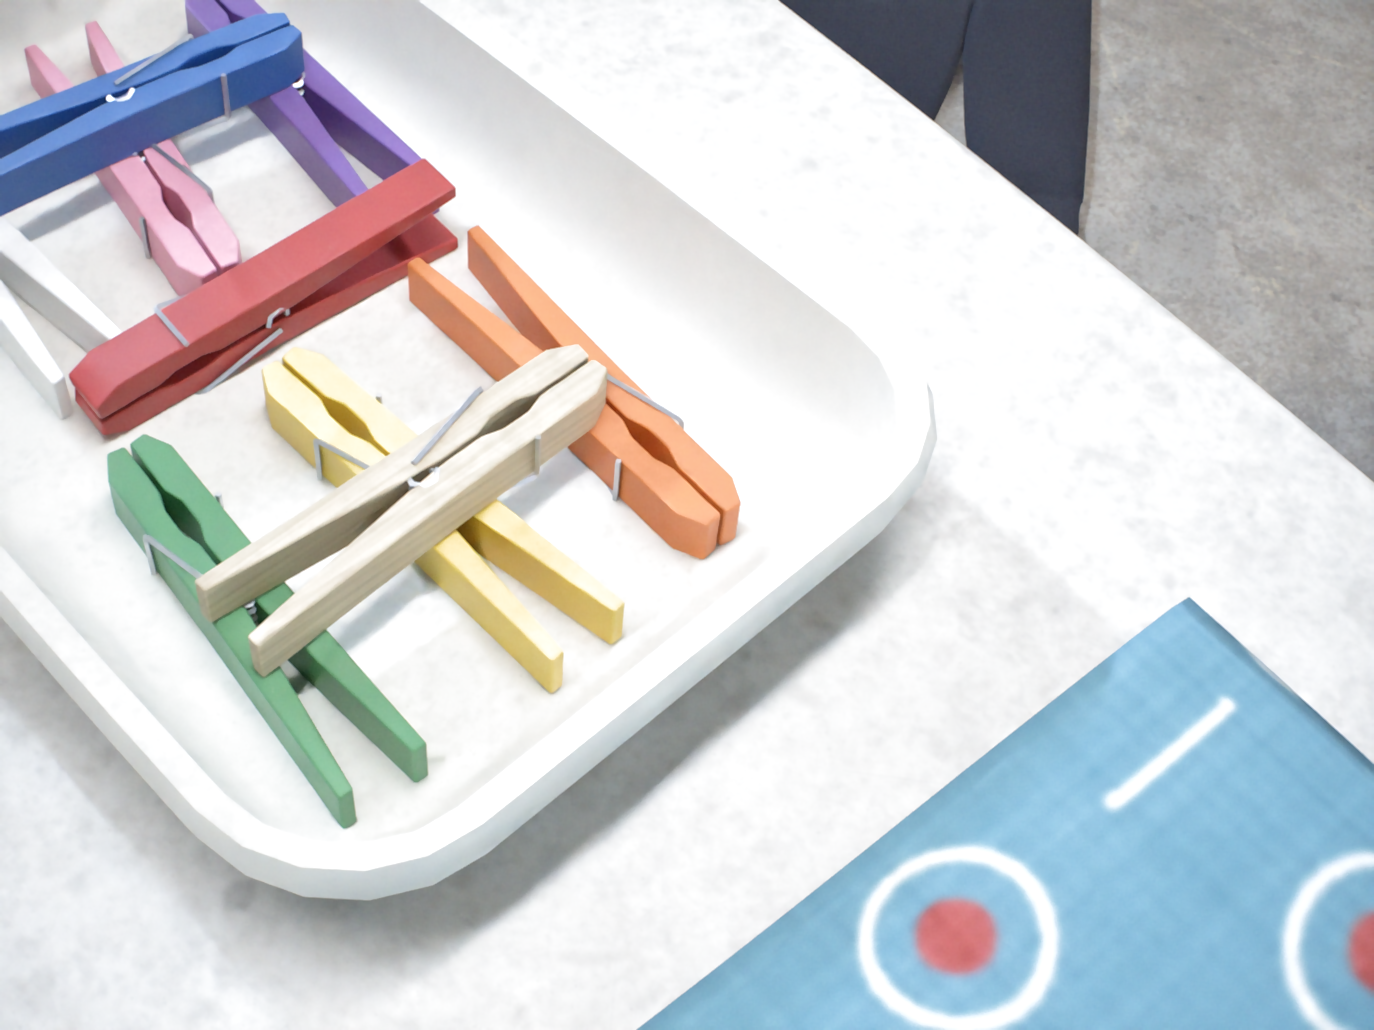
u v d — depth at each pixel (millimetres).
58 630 317
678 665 322
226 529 349
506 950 323
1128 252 1481
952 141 445
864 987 317
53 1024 308
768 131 441
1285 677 367
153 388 370
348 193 401
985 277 420
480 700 346
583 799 341
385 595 357
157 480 354
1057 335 412
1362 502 393
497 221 413
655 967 323
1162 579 378
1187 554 382
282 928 322
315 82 418
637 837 337
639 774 344
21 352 372
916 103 1544
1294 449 400
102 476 367
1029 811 337
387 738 331
